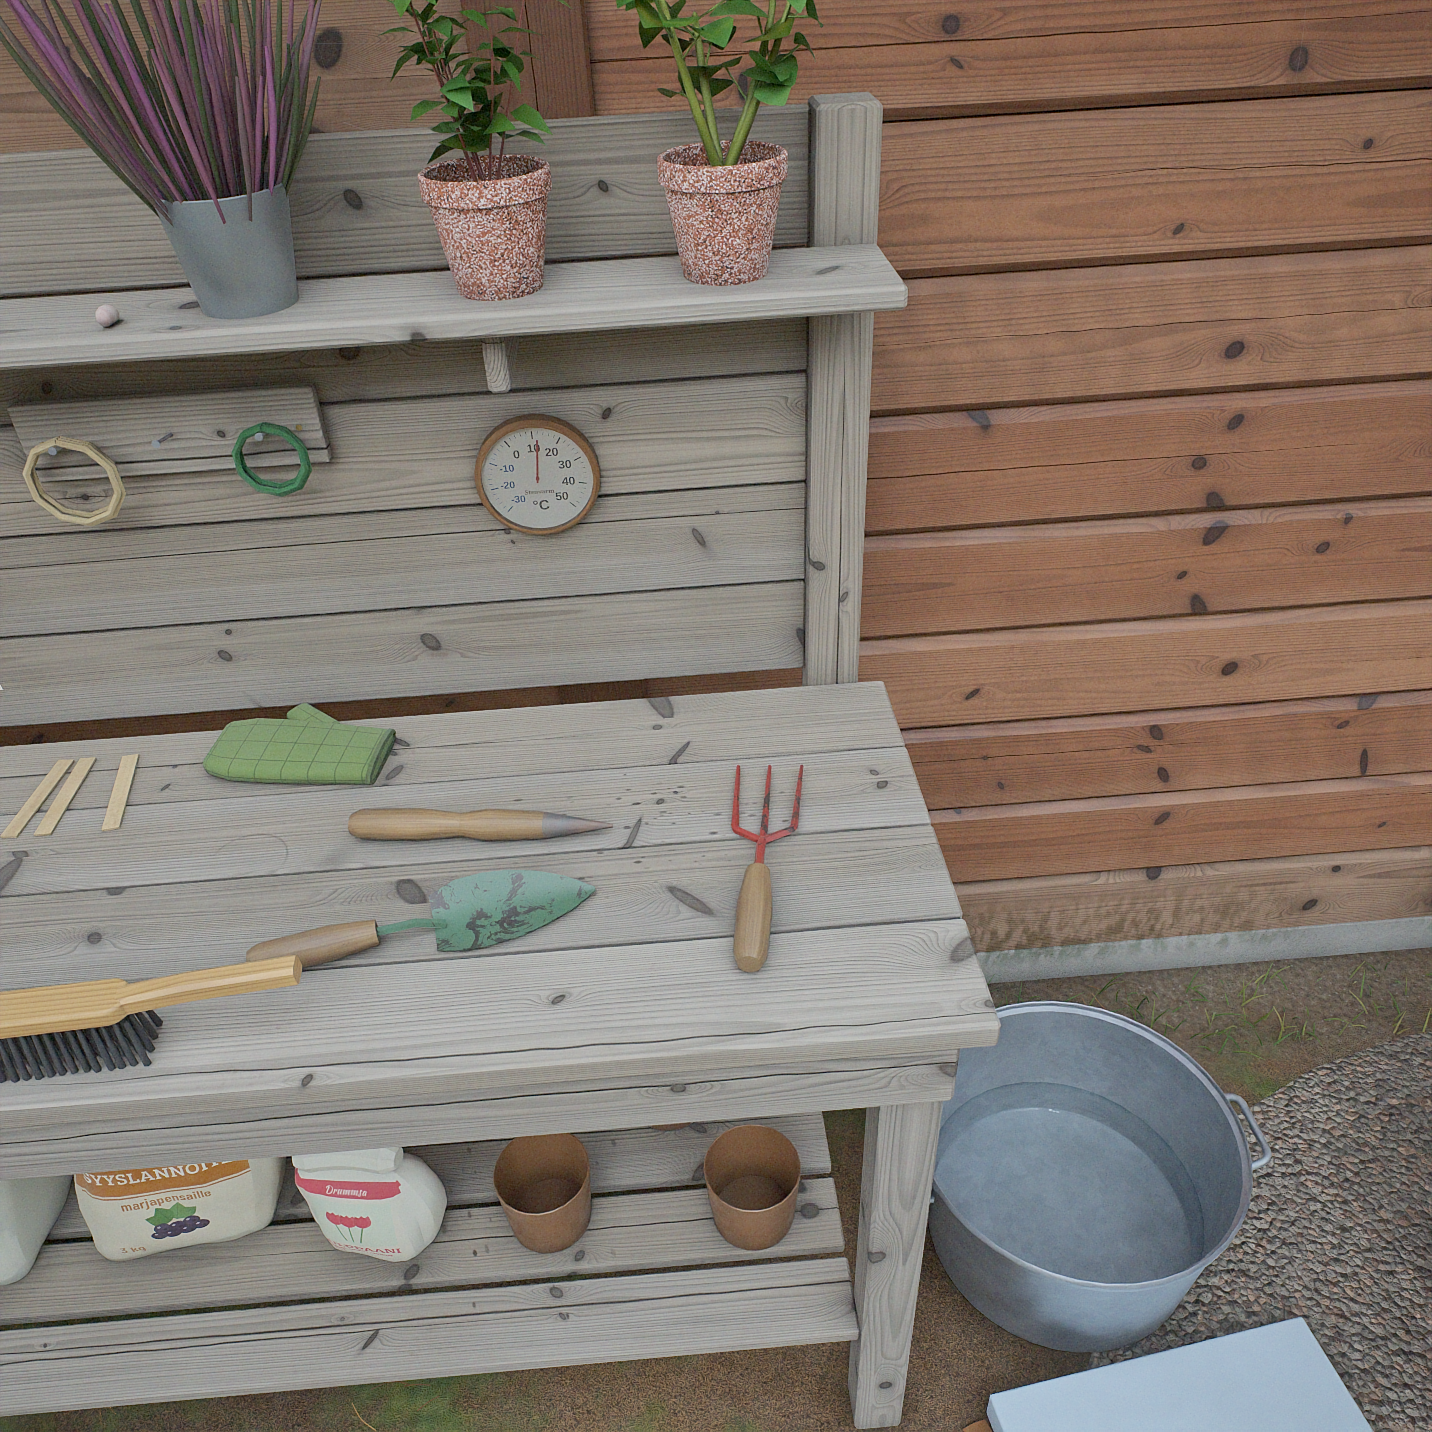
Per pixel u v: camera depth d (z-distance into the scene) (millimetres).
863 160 1051
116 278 1098
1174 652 1669
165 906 1136
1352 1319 1579
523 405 1197
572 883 1122
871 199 1071
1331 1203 1713
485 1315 1399
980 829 1852
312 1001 1032
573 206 1086
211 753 1295
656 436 1226
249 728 1326
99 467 1186
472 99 919
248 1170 1419
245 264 961
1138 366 1411
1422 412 1472
